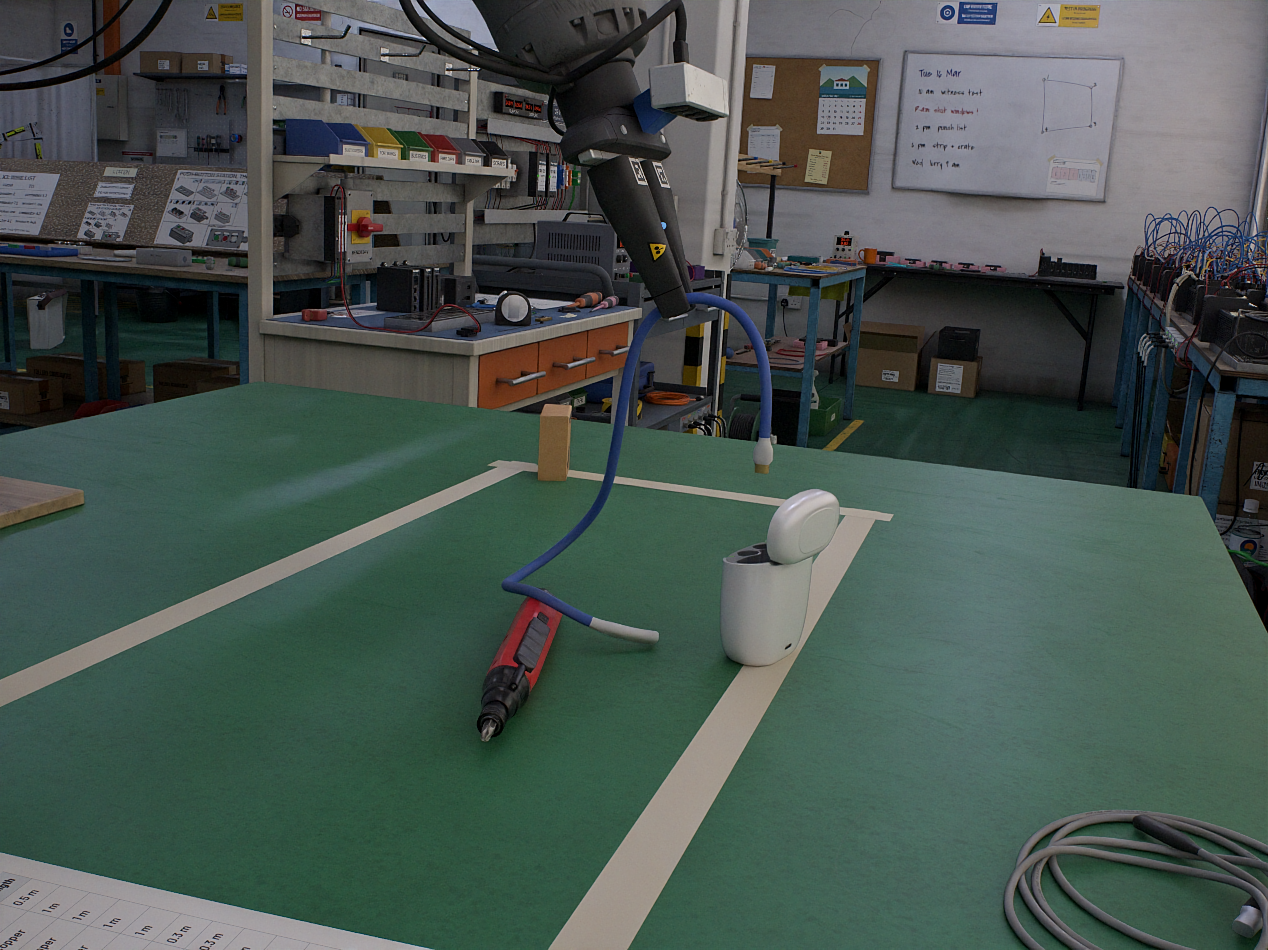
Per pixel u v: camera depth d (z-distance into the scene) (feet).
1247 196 22.928
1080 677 2.694
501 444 4.767
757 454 2.630
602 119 2.441
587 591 3.087
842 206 25.581
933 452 18.418
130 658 2.489
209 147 30.125
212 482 3.933
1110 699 2.577
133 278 12.042
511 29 2.504
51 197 14.591
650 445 4.913
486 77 27.211
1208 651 2.902
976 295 25.015
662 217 2.640
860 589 3.230
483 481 4.157
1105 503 4.375
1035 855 1.863
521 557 3.336
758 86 25.634
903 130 24.817
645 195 2.540
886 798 2.092
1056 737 2.374
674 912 1.721
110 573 2.999
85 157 28.060
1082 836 1.948
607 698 2.443
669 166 13.162
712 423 12.982
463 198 9.920
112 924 1.600
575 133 2.429
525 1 2.460
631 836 1.920
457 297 8.938
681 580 3.219
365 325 7.559
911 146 24.827
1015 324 24.866
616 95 2.536
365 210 8.152
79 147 28.053
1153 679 2.704
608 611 2.949
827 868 1.859
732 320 26.882
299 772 2.060
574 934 1.654
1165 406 13.627
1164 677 2.719
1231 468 9.188
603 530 3.648
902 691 2.563
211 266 11.898
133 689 2.342
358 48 8.217
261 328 7.566
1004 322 24.932
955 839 1.965
